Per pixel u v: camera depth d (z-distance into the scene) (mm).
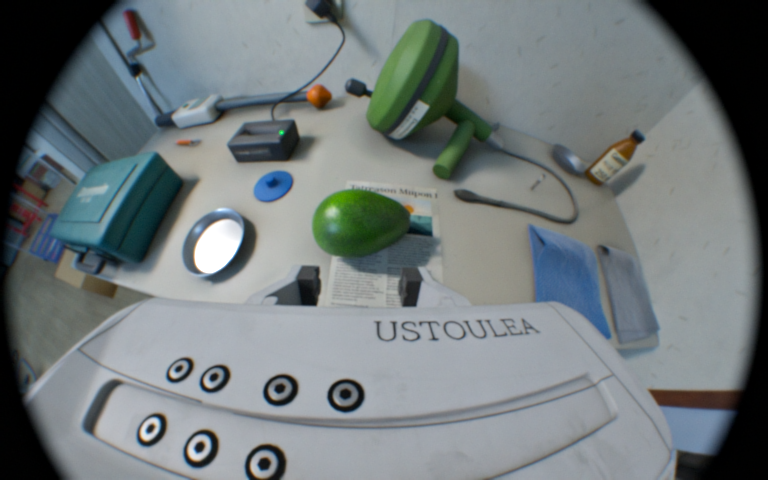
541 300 219
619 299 229
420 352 52
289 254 224
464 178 285
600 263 256
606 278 242
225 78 307
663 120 196
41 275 728
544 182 308
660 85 148
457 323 62
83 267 159
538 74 254
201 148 289
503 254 243
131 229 177
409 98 193
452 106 250
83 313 726
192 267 199
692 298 177
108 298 797
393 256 230
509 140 345
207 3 154
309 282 98
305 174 268
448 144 263
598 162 302
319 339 54
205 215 218
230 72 296
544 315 67
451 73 173
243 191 253
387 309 68
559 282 229
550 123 340
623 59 154
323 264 222
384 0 193
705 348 138
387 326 60
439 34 149
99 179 165
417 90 183
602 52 165
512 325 62
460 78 308
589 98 252
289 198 251
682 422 262
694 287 175
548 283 227
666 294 234
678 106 151
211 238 222
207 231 225
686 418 254
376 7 204
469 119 265
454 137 262
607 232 285
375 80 338
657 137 222
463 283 225
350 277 219
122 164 180
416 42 151
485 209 267
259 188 251
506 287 227
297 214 243
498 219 262
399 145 302
